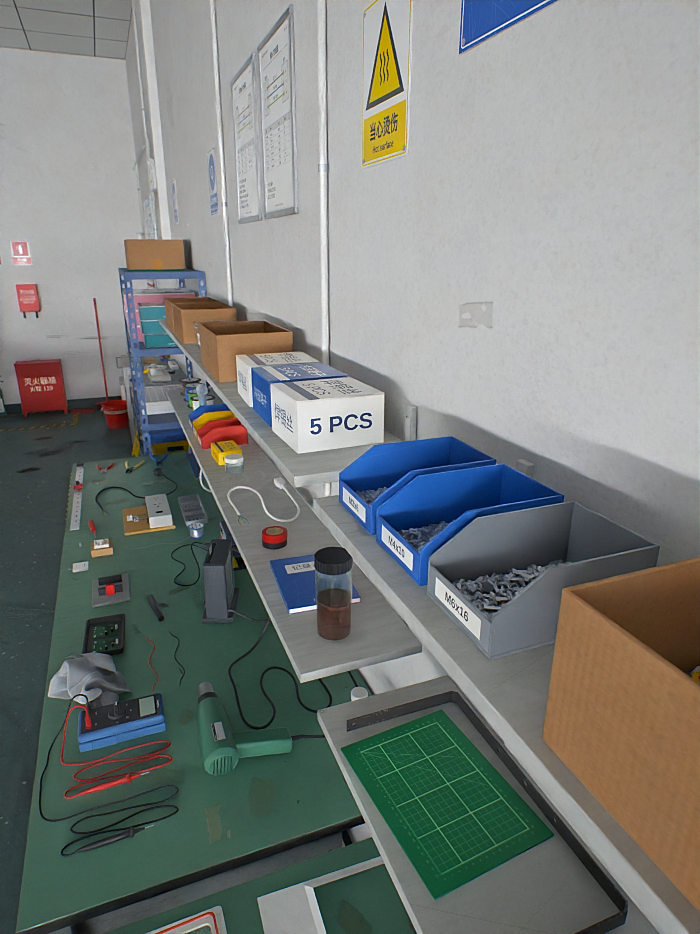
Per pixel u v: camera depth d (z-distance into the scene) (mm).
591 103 630
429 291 991
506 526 604
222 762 1226
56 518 4311
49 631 3032
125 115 6554
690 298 550
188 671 1555
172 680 1523
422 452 838
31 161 6380
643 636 421
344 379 1148
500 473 740
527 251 752
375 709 951
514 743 428
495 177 794
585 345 679
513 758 859
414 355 1067
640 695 330
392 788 807
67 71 6254
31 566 3656
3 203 6406
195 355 1961
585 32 626
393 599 604
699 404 555
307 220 1519
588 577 513
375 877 1044
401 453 827
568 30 647
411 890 682
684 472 578
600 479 682
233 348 1543
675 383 576
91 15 5180
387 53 1022
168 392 3078
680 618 430
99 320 7088
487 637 501
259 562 1400
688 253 547
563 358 715
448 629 543
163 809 1171
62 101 6317
